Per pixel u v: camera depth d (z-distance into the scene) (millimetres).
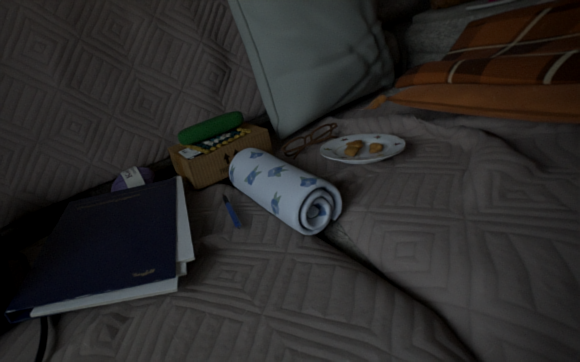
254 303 455
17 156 822
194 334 437
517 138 613
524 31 669
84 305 492
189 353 416
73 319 521
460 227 477
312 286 457
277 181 596
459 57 718
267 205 611
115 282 499
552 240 436
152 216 645
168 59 907
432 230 488
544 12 673
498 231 457
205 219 664
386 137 689
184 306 477
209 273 524
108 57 865
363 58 853
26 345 502
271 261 517
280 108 854
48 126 831
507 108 548
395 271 479
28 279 558
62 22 816
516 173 518
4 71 803
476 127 637
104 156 861
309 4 795
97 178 854
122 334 471
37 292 522
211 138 823
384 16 1096
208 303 472
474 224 475
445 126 685
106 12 851
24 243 1113
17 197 815
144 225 623
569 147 568
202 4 919
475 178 525
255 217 634
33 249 770
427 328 384
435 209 520
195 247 565
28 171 827
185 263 512
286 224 600
